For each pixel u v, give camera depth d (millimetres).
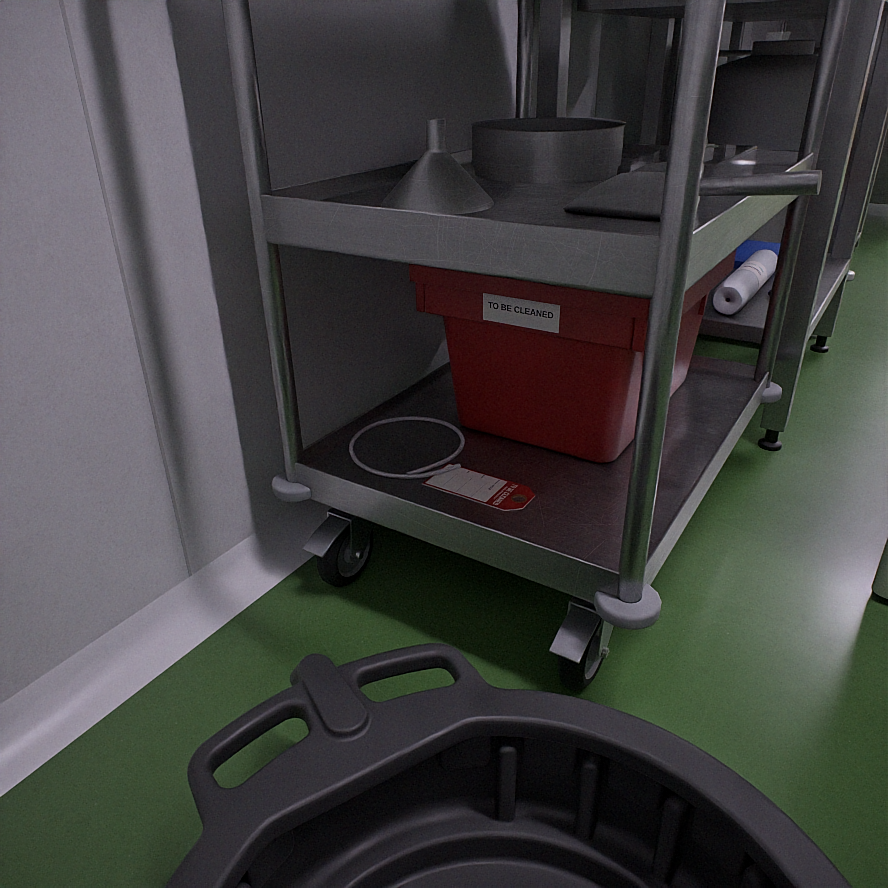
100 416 759
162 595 890
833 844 652
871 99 1463
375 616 928
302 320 982
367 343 1116
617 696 806
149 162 737
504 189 878
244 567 987
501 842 634
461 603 947
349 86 950
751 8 1251
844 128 1043
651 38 1631
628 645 875
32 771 732
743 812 509
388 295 1132
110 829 676
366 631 904
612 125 1000
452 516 789
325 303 1013
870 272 2311
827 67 933
